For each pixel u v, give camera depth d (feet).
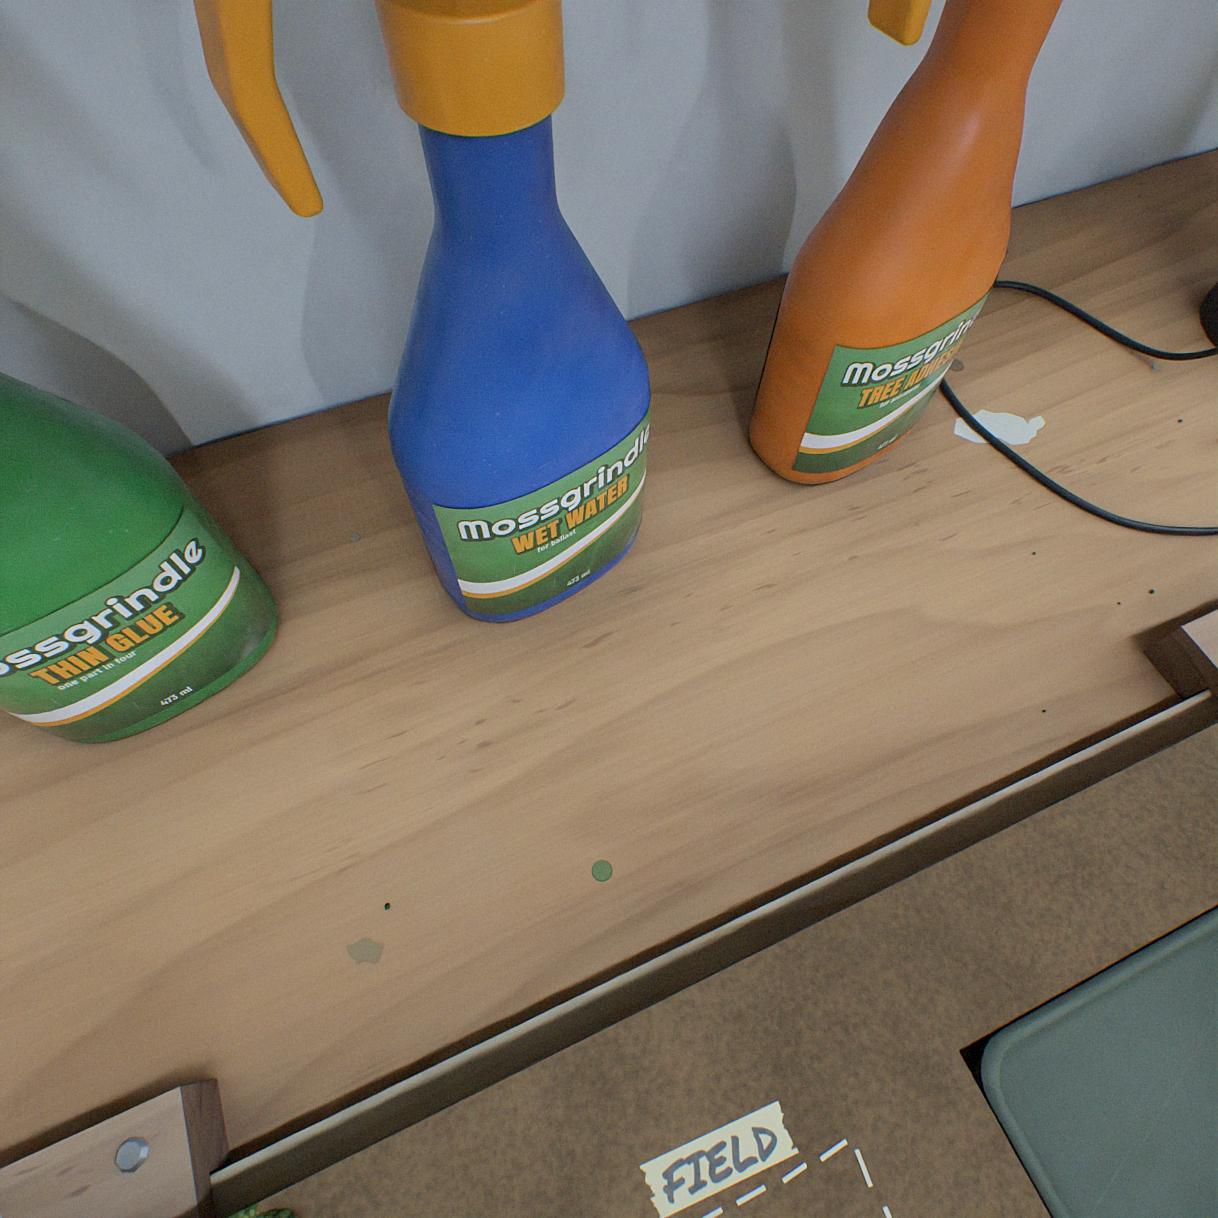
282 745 0.825
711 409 1.061
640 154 0.932
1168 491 1.014
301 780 0.808
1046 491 1.009
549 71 0.437
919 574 0.945
